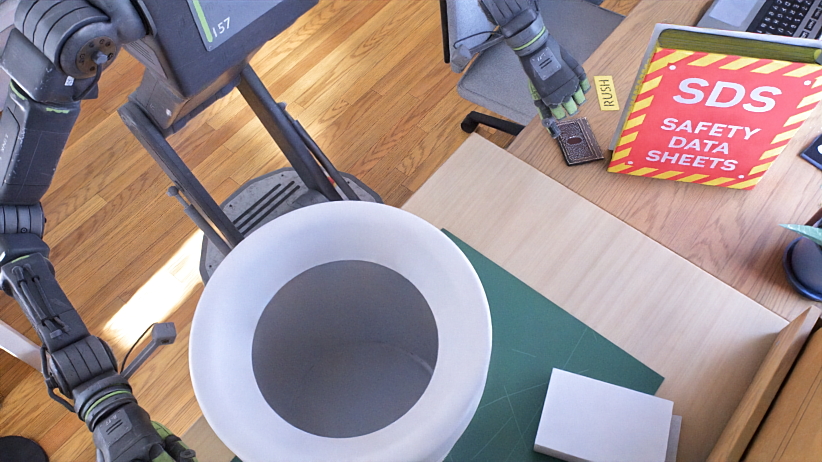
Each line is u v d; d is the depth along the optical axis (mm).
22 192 929
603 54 1380
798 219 1172
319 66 2383
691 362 923
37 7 804
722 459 782
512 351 934
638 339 941
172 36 905
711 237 1158
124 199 2113
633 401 851
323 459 561
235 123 2259
